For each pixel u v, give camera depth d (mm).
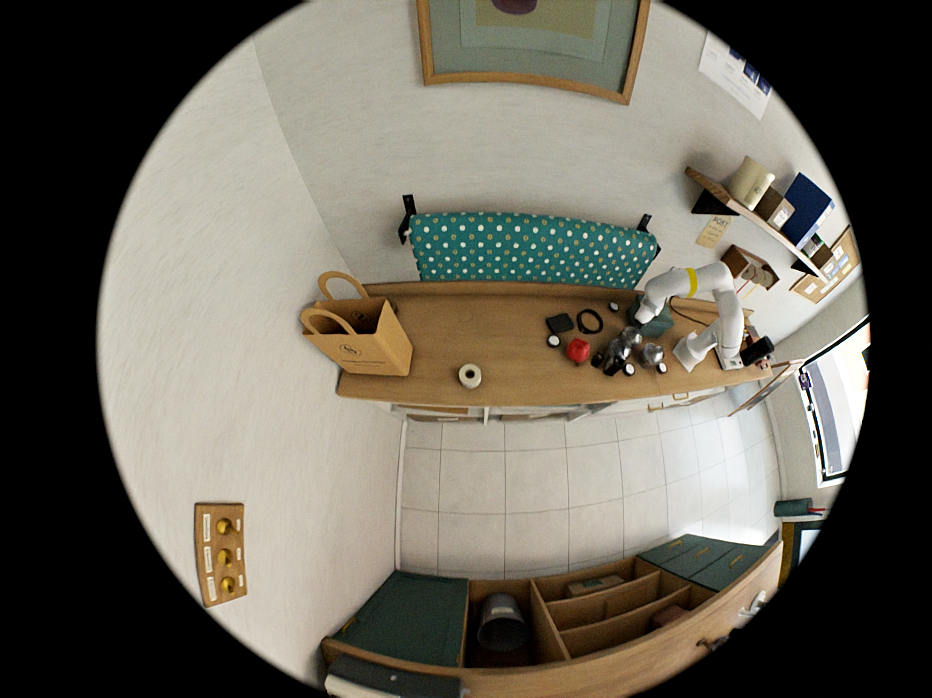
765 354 594
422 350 788
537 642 493
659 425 1445
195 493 146
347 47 162
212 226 211
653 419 1475
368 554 706
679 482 1187
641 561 806
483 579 959
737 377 704
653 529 1033
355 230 634
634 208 535
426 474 1330
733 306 400
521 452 1411
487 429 1493
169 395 145
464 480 1317
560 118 348
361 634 320
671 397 883
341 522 600
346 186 490
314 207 521
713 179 360
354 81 241
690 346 708
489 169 486
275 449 399
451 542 1098
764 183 194
